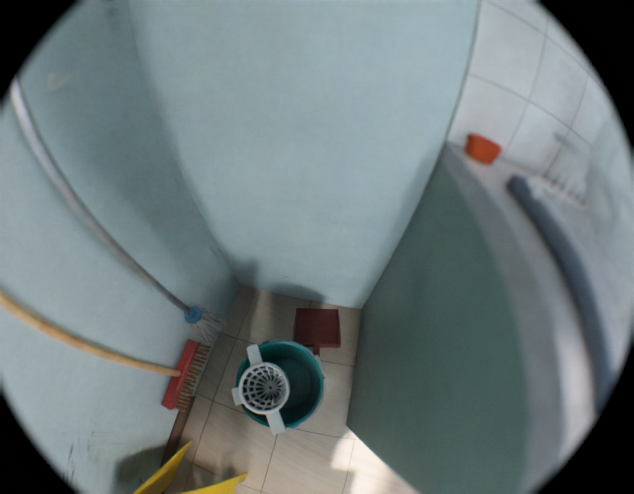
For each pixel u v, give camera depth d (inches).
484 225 7.87
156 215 19.08
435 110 11.23
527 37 3.95
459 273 9.58
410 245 18.48
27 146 4.57
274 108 14.06
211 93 13.54
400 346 15.62
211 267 31.81
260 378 25.47
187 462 19.48
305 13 8.09
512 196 7.63
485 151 9.44
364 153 15.55
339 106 13.01
